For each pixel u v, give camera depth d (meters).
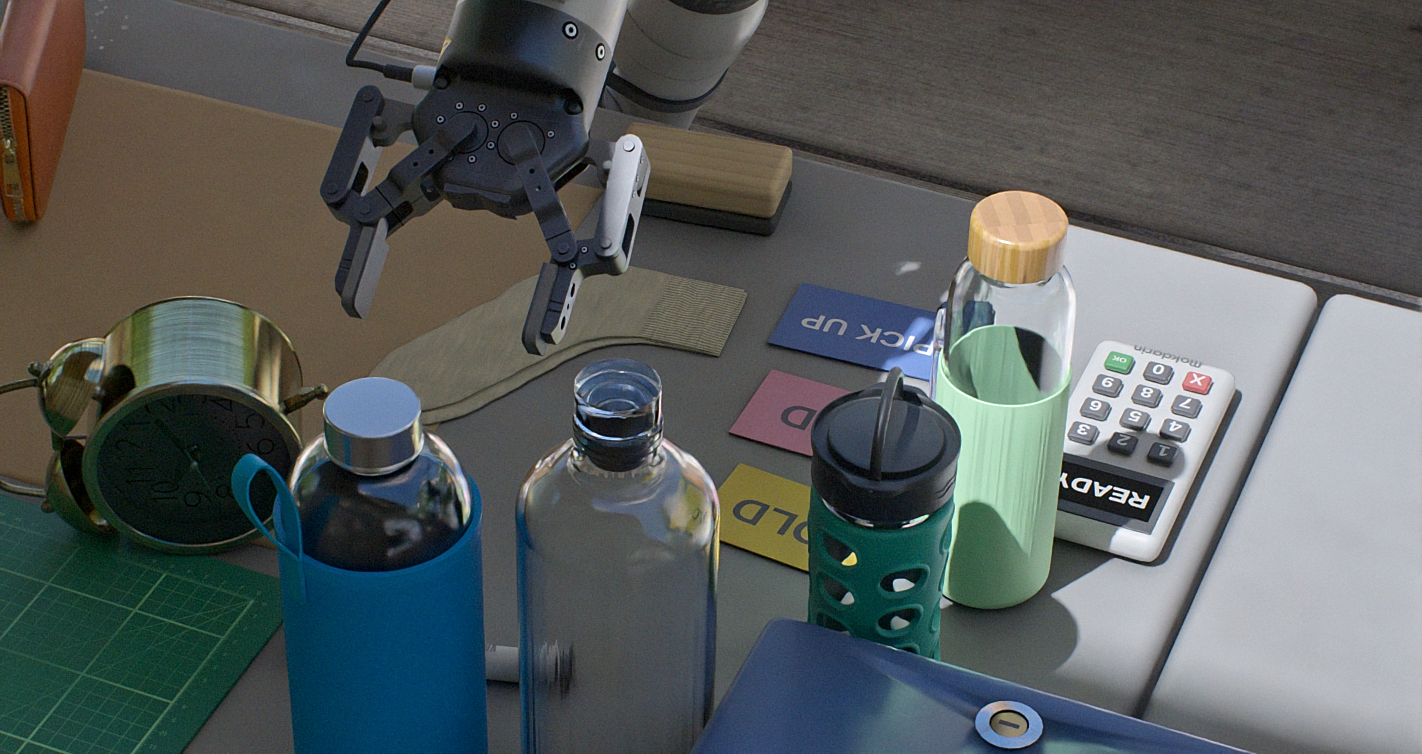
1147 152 3.274
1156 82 3.376
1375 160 3.273
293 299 1.825
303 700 1.434
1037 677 1.601
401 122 1.477
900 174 3.237
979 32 3.442
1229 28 3.462
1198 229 3.172
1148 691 1.619
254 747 1.549
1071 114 3.324
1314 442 1.750
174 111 1.969
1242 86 3.374
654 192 1.883
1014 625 1.630
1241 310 1.841
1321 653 1.619
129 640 1.600
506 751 1.551
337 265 1.851
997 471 1.574
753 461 1.725
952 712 1.444
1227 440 1.749
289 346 1.666
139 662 1.588
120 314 1.810
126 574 1.638
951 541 1.612
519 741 1.556
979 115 3.319
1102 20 3.468
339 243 1.867
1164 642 1.635
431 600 1.385
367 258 1.449
